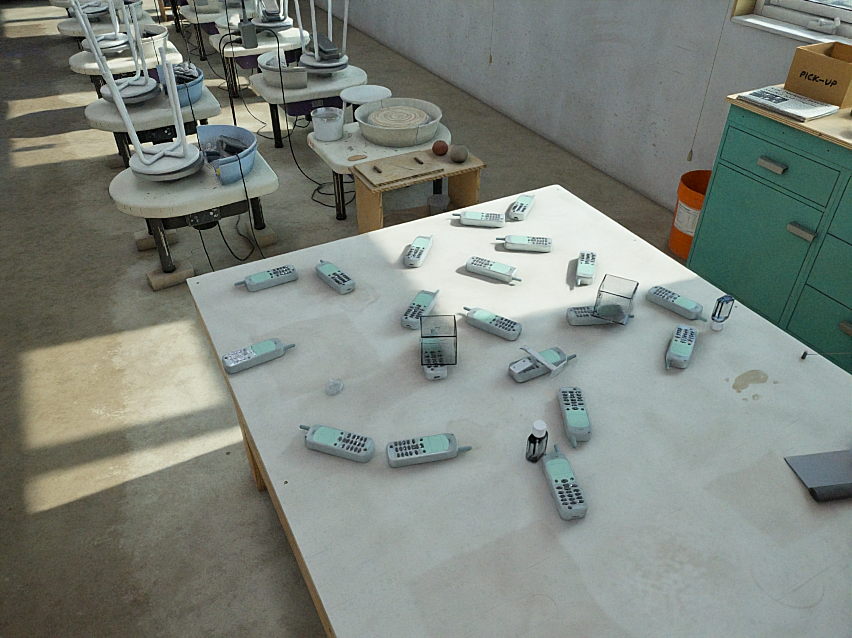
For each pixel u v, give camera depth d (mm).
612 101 3867
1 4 7763
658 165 3688
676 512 1141
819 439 1277
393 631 973
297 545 1095
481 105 5060
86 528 2040
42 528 2039
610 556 1073
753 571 1052
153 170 2881
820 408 1344
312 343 1507
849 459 1233
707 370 1436
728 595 1020
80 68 4452
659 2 3368
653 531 1111
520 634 970
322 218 3624
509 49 4620
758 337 1528
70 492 2148
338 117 3365
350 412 1332
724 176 2712
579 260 1750
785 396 1372
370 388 1388
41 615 1817
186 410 2447
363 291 1673
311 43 6445
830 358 2516
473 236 1895
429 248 1827
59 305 2972
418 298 1609
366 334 1534
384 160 3143
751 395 1374
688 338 1488
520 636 968
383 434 1285
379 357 1468
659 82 3515
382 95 3900
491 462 1229
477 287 1689
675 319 1582
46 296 3028
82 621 1803
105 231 3505
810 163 2367
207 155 3174
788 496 1169
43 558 1957
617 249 1839
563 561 1066
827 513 1140
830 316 2467
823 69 2466
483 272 1726
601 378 1415
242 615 1818
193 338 2786
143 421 2402
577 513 1119
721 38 3110
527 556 1073
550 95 4361
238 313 1598
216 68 5794
